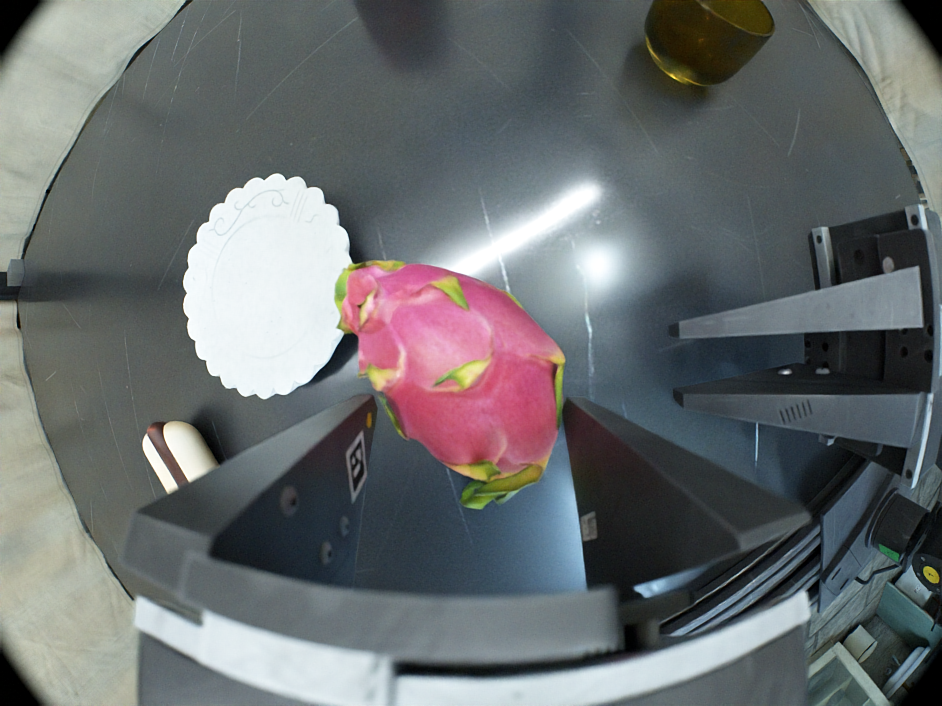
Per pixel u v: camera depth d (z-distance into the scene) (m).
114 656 0.198
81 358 0.252
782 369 0.110
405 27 0.193
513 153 0.200
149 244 0.227
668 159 0.192
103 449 0.262
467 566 0.233
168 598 0.282
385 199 0.209
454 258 0.210
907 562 0.093
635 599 0.065
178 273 0.227
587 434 0.106
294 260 0.206
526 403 0.121
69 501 0.283
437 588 0.237
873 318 0.059
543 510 0.223
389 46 0.195
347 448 0.098
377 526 0.234
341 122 0.205
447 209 0.207
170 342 0.234
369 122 0.204
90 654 0.157
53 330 0.257
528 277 0.208
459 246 0.209
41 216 0.245
